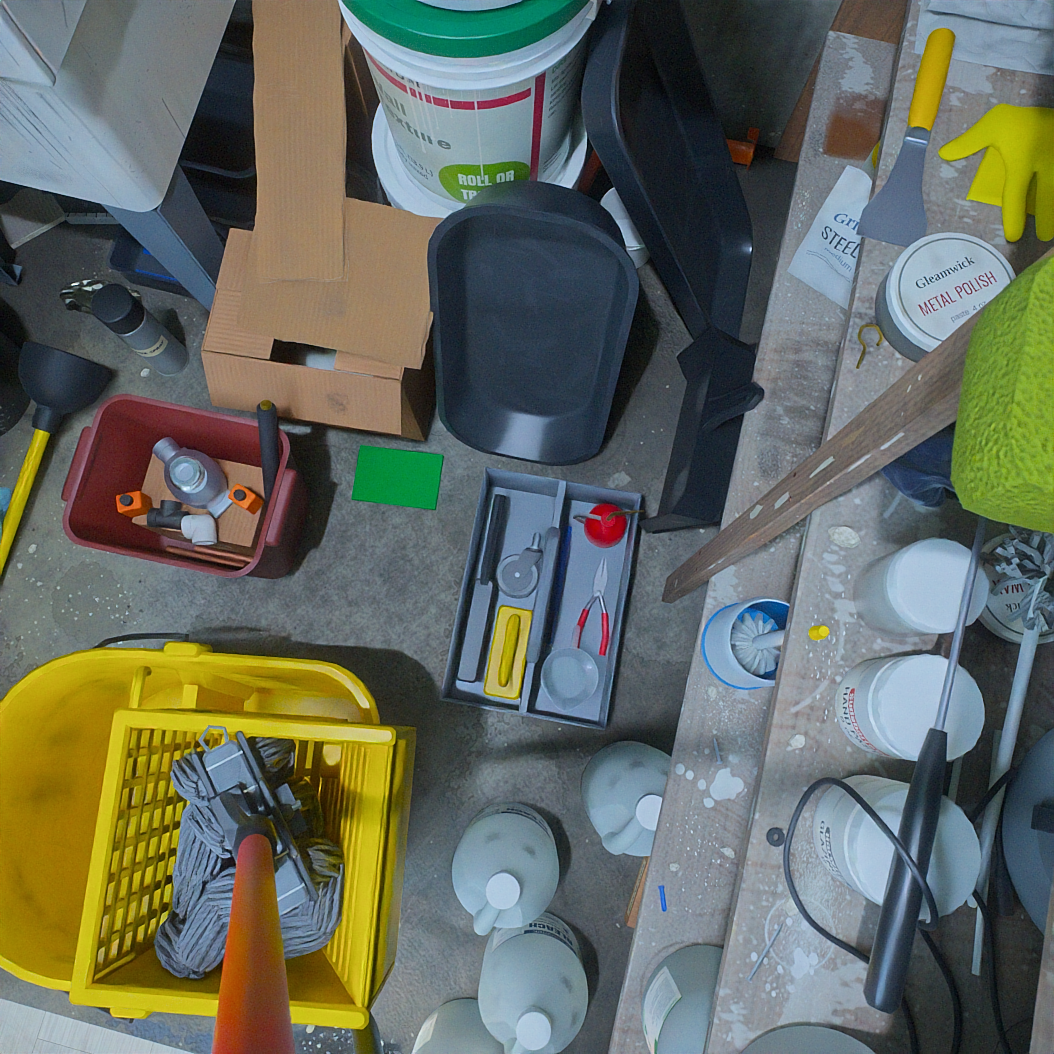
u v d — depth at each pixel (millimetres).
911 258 762
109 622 1503
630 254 1553
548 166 1179
